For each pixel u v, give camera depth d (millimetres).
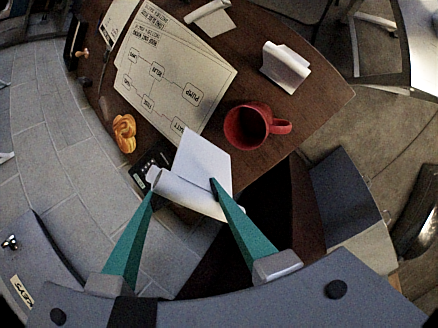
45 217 282
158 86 435
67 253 279
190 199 120
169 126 472
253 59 314
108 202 491
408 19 103
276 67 268
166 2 319
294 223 360
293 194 484
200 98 396
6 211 152
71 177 431
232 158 429
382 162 802
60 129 477
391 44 487
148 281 402
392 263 328
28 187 271
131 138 548
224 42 321
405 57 176
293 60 217
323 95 284
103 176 533
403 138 665
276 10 423
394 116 663
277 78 307
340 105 275
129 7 362
